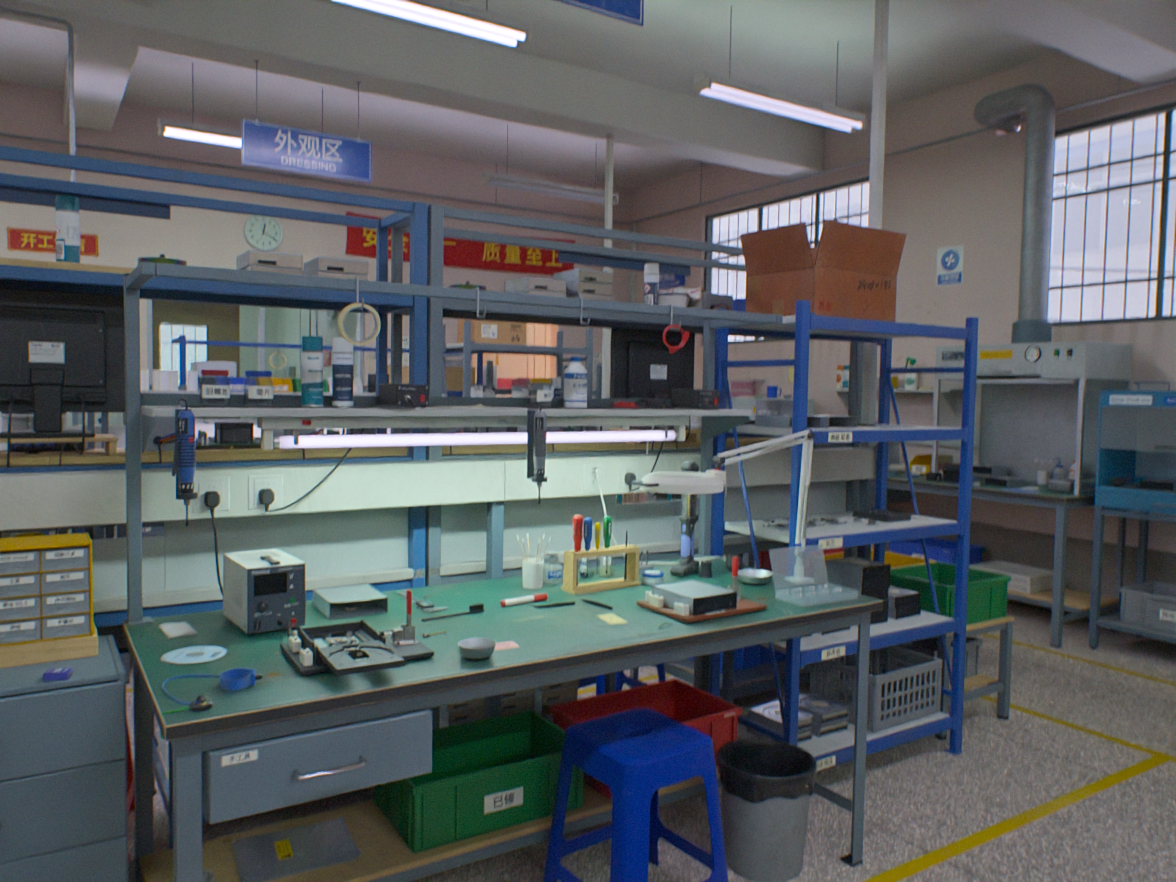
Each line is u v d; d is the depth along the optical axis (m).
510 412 2.305
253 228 6.994
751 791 2.320
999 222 5.622
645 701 2.859
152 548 2.227
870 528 2.974
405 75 5.000
